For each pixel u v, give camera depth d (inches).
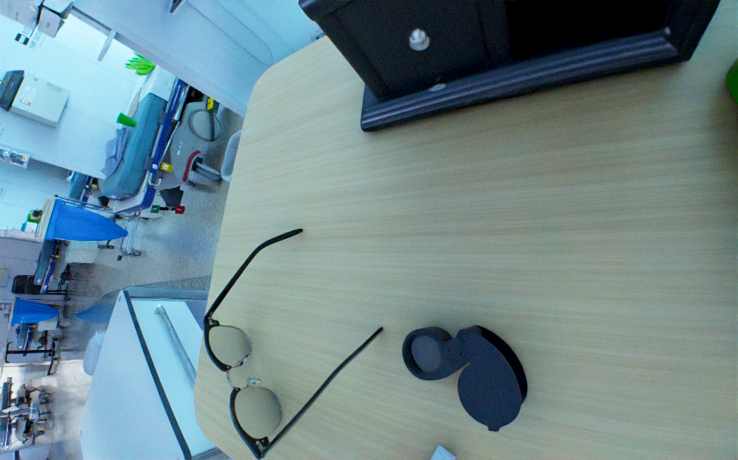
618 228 5.48
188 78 42.52
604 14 5.74
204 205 89.61
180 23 40.71
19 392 220.51
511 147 7.12
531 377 5.74
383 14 6.12
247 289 11.82
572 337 5.51
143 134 68.16
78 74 91.39
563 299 5.77
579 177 6.10
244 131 15.28
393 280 8.13
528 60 6.53
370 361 7.92
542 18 6.57
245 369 10.78
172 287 89.97
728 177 4.55
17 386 252.09
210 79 45.36
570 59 6.06
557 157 6.45
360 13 6.15
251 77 52.74
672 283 4.78
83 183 132.86
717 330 4.22
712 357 4.17
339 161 10.50
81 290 172.65
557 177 6.36
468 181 7.57
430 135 8.57
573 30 6.07
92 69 95.22
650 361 4.70
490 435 5.88
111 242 148.83
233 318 11.93
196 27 43.04
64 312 197.51
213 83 45.84
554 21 6.38
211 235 82.38
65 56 87.37
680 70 5.32
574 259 5.82
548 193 6.40
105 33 32.76
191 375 16.73
